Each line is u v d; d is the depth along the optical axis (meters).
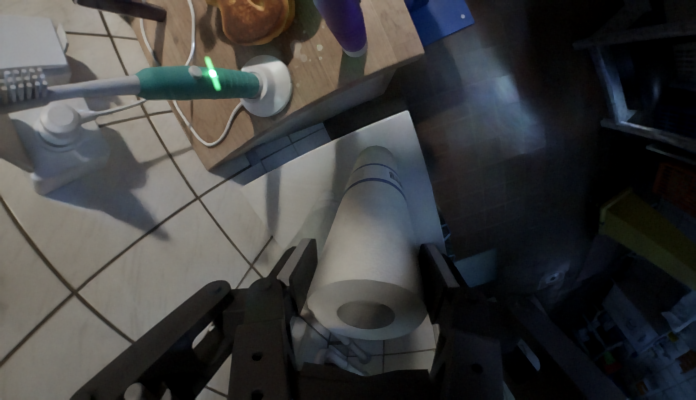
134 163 0.181
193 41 0.182
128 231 0.162
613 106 0.546
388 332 0.096
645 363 0.796
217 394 0.184
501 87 0.768
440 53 0.745
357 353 0.459
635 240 0.634
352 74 0.202
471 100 0.833
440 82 0.816
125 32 0.158
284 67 0.195
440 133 0.946
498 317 0.054
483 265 1.369
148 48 0.182
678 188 0.490
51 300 0.072
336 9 0.082
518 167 0.959
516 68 0.702
